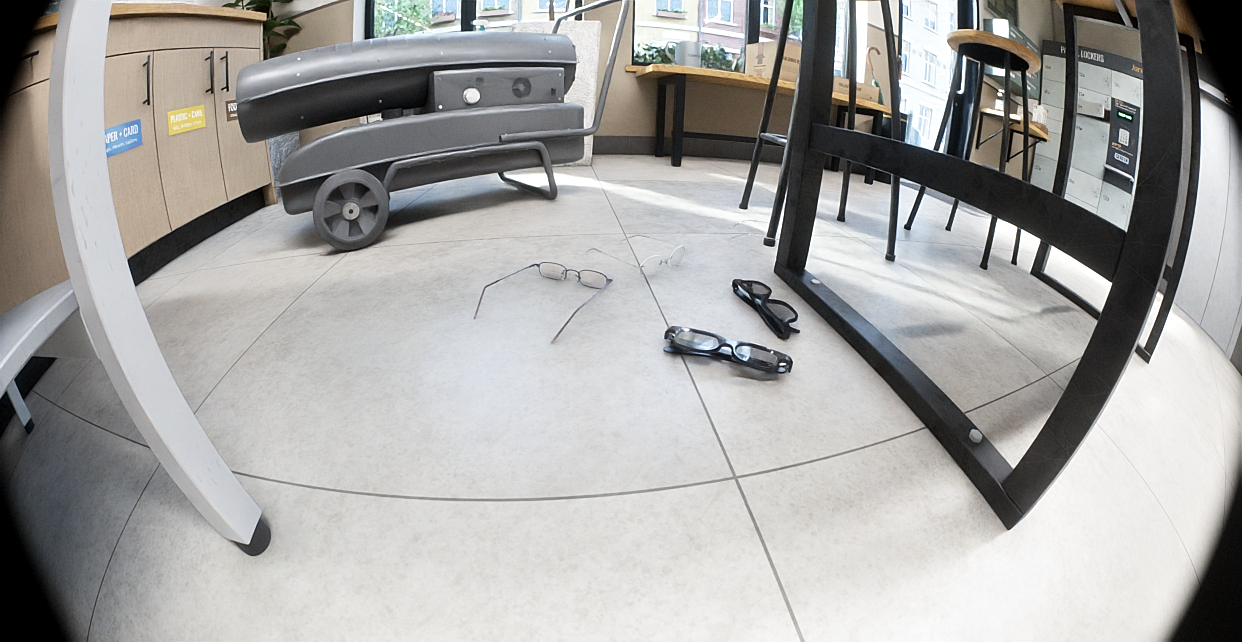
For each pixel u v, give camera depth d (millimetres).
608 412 357
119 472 157
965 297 603
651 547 237
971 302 584
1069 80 468
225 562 155
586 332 477
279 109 597
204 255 770
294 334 441
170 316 455
